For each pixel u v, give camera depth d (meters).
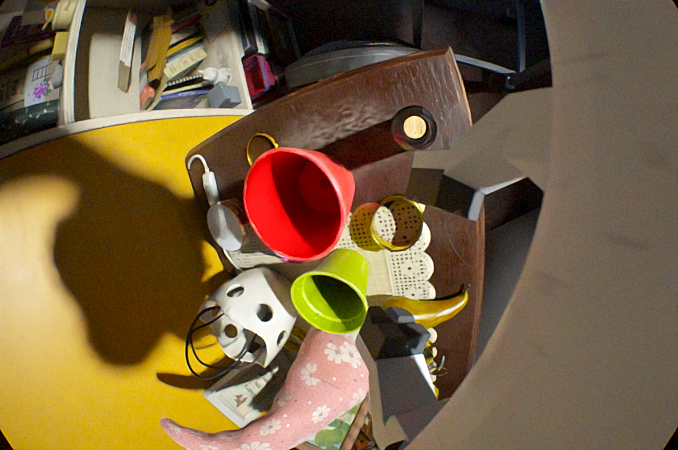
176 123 0.359
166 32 0.358
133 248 0.265
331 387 0.236
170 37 0.377
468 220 0.243
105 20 0.238
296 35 0.895
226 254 0.378
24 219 0.086
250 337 0.350
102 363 0.159
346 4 0.767
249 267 0.394
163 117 0.329
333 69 0.442
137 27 0.361
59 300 0.125
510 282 0.593
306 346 0.293
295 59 0.906
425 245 0.271
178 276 0.339
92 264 0.192
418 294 0.298
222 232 0.315
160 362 0.255
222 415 0.322
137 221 0.278
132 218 0.270
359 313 0.257
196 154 0.345
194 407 0.276
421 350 0.062
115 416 0.132
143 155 0.293
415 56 0.202
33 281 0.089
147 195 0.300
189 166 0.358
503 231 0.837
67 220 0.159
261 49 0.656
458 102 0.202
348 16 0.792
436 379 0.355
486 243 0.870
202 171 0.353
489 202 0.900
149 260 0.290
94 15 0.191
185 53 0.474
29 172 0.092
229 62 0.537
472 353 0.314
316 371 0.250
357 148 0.258
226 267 0.420
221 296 0.271
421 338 0.061
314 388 0.229
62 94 0.132
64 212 0.154
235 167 0.325
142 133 0.288
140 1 0.302
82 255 0.178
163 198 0.331
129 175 0.267
